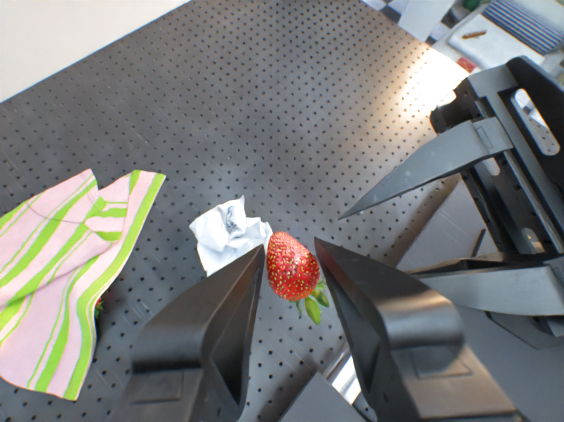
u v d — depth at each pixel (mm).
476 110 109
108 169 402
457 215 374
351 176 433
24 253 343
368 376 74
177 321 56
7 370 298
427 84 518
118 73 465
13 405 296
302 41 530
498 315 322
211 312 59
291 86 488
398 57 537
